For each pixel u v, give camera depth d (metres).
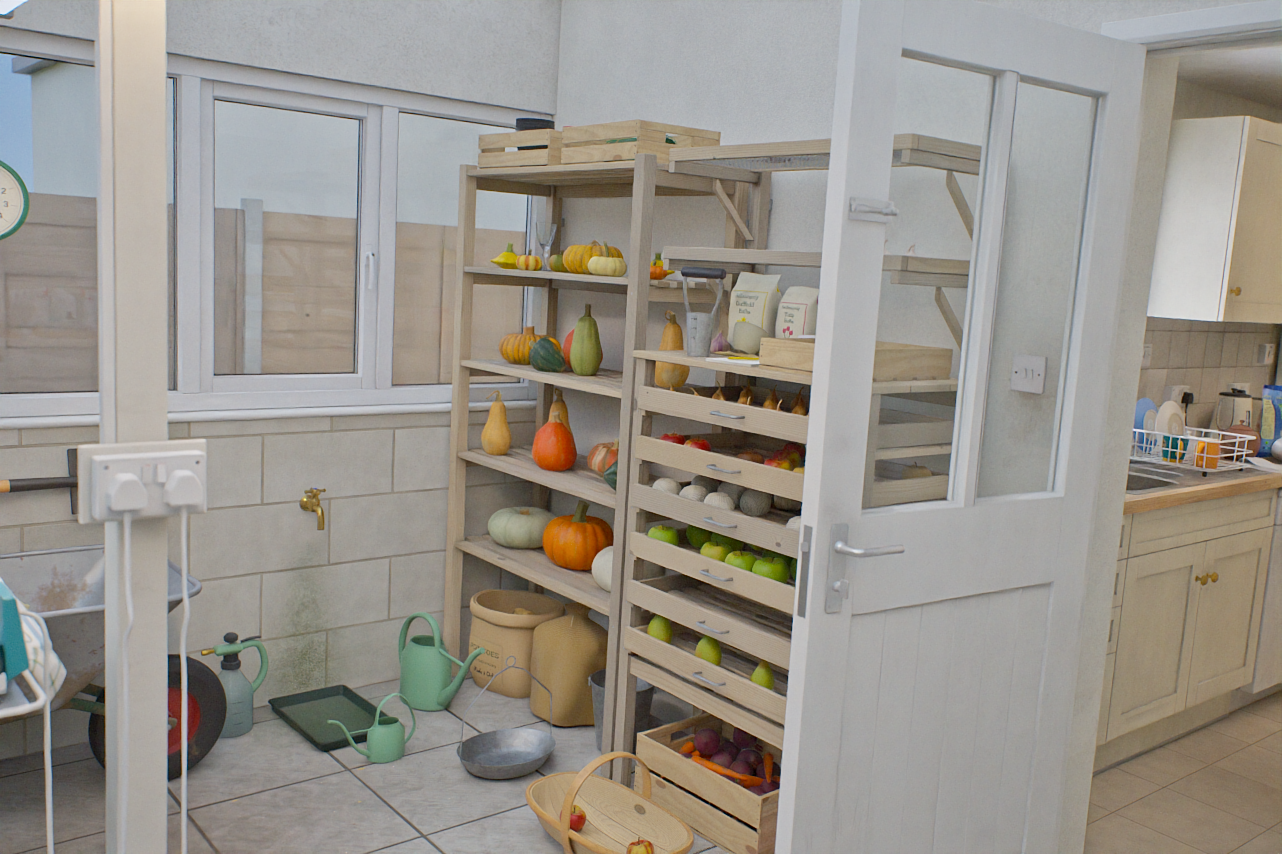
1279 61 3.896
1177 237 4.208
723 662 3.057
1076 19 2.546
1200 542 3.660
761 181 3.245
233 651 3.476
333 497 3.760
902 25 2.015
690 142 3.438
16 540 3.181
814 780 2.179
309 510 3.656
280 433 3.614
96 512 1.561
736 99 3.391
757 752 3.253
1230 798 3.469
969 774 2.461
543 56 4.043
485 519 4.149
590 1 3.925
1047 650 2.540
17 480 3.123
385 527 3.897
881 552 2.095
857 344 2.070
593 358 3.592
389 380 3.876
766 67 3.290
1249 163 4.046
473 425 4.059
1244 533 3.859
